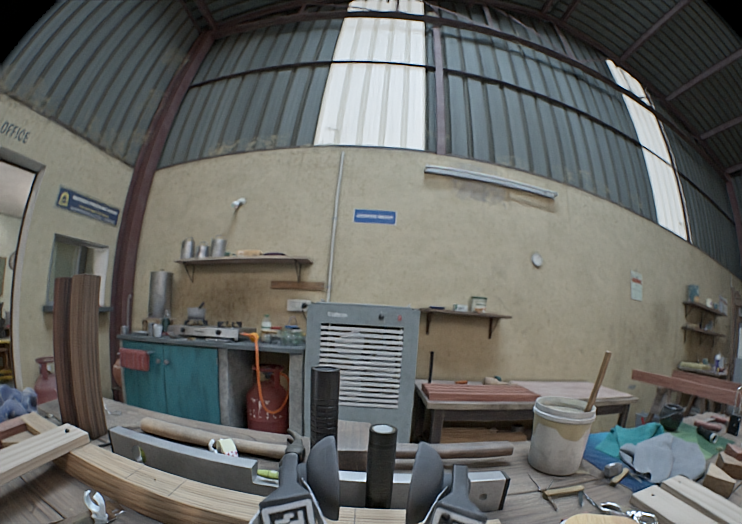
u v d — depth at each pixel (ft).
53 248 3.817
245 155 6.673
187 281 6.901
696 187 7.349
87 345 1.061
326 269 7.016
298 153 6.736
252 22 5.794
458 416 5.322
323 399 0.863
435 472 0.360
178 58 5.512
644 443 1.351
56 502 0.491
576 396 5.485
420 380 7.107
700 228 7.576
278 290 7.016
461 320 7.208
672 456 1.058
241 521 0.717
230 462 1.013
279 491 0.286
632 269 7.259
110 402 1.665
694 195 7.437
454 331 7.223
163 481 0.785
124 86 3.986
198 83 6.422
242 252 6.439
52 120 1.953
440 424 5.261
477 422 7.425
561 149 7.267
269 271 6.971
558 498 1.082
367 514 0.839
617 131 7.093
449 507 0.285
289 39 6.599
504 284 7.172
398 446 1.461
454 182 6.930
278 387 6.185
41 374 3.504
